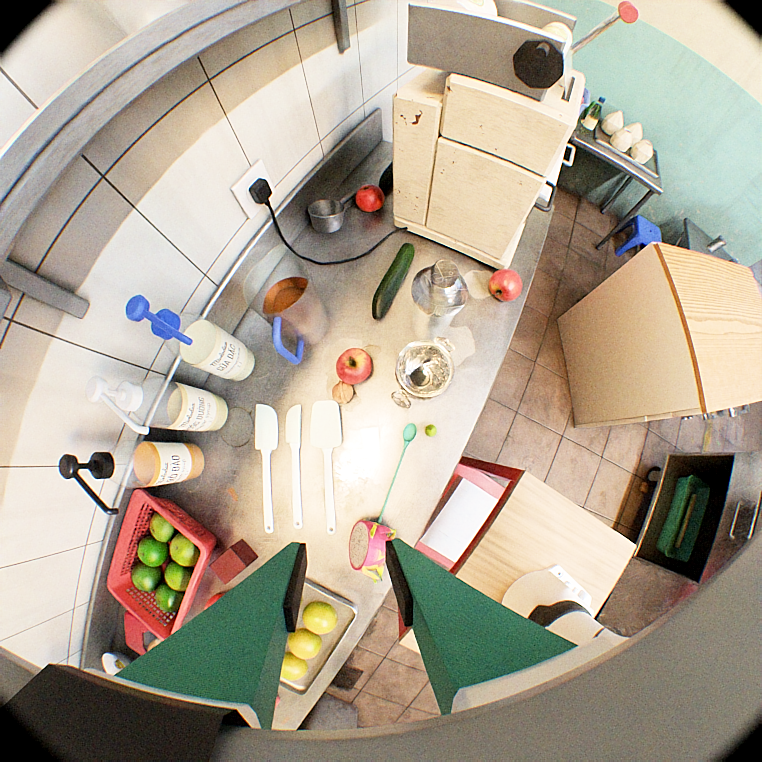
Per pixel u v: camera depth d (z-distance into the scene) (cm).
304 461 52.1
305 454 52.4
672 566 97.6
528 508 49.7
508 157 32.5
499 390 139.8
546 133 26.3
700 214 115.9
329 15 28.4
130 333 34.3
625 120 101.0
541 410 137.3
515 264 60.0
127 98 8.5
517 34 16.8
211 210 37.9
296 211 56.3
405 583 6.2
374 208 60.5
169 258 35.3
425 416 53.5
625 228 154.1
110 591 40.1
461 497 106.1
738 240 106.9
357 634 44.8
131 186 23.7
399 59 52.3
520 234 56.9
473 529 103.3
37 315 19.3
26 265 16.0
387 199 64.3
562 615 32.9
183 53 9.2
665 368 74.8
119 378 35.1
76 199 18.2
